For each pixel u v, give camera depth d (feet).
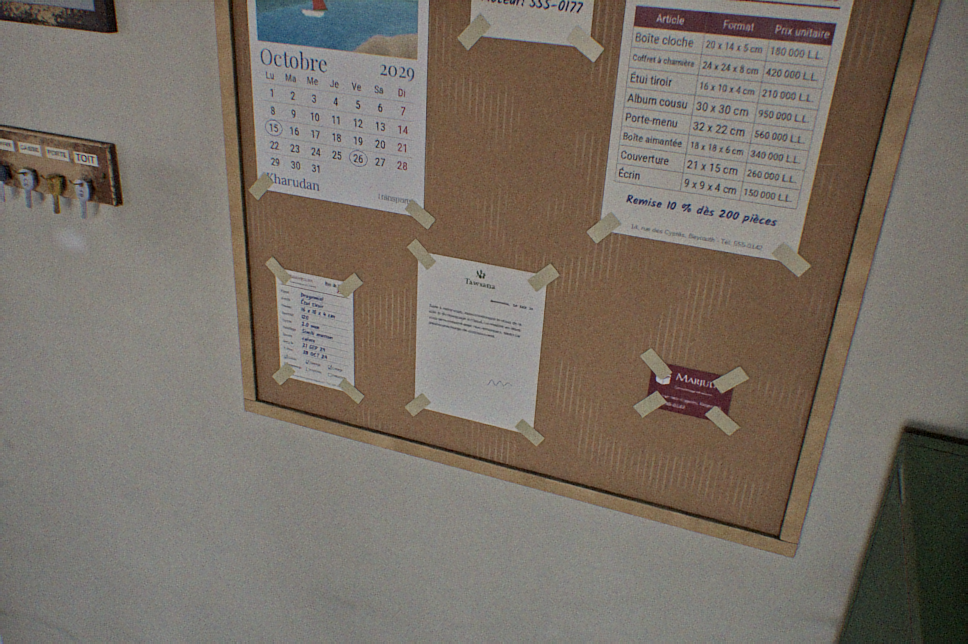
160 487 4.319
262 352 3.673
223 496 4.178
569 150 2.854
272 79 3.145
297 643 4.407
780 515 3.095
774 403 2.940
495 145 2.940
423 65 2.918
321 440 3.809
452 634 3.984
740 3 2.501
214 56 3.251
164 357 3.958
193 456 4.145
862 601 2.804
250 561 4.292
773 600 3.297
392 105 3.016
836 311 2.728
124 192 3.664
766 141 2.622
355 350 3.491
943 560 2.195
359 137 3.110
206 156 3.441
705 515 3.206
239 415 3.930
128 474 4.368
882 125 2.481
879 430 2.893
